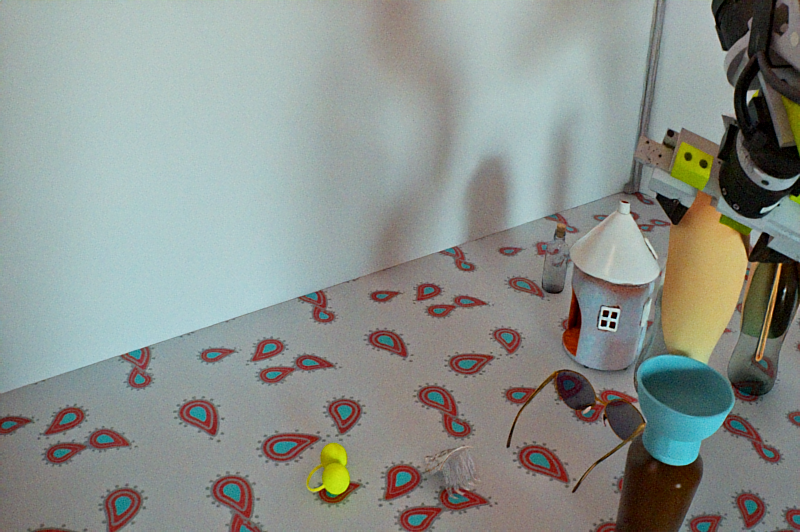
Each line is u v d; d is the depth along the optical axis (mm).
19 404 819
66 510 684
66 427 797
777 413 923
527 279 1224
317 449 817
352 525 719
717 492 784
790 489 786
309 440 829
